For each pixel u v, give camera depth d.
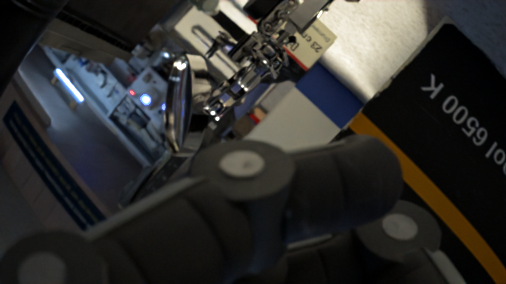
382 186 0.064
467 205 0.148
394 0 0.189
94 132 4.276
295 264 0.075
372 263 0.075
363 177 0.063
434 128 0.154
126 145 4.758
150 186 0.579
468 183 0.149
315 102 0.466
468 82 0.152
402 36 0.220
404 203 0.085
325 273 0.075
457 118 0.152
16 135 3.259
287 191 0.059
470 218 0.147
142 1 0.442
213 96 0.201
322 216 0.062
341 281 0.075
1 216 2.738
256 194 0.056
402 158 0.156
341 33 0.311
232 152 0.065
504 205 0.144
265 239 0.060
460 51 0.154
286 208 0.060
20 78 3.421
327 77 0.465
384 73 0.307
